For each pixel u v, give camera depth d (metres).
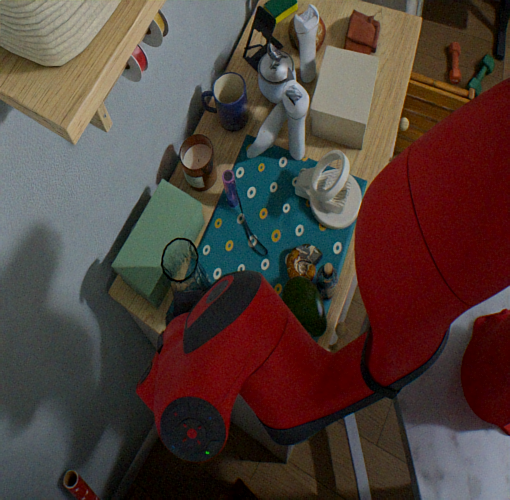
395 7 1.198
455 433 0.540
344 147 0.910
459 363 0.595
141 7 0.471
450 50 1.744
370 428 1.199
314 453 1.242
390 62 0.963
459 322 0.630
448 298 0.233
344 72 0.915
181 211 0.922
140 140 0.965
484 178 0.209
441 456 0.533
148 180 1.027
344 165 0.783
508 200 0.195
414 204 0.252
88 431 1.101
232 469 1.328
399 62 0.951
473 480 0.484
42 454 0.960
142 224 0.943
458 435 0.535
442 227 0.230
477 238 0.211
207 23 1.083
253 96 1.090
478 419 0.530
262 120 1.042
